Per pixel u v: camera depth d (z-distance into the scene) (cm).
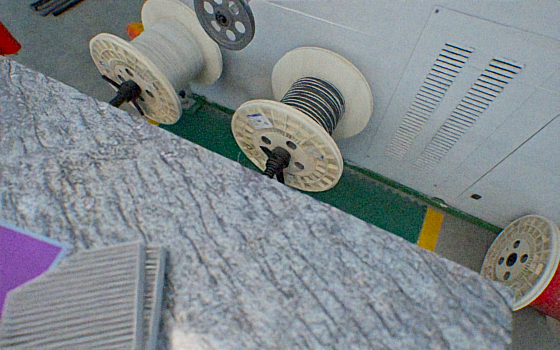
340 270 53.8
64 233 56.7
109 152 66.7
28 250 54.5
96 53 106.0
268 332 48.4
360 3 86.4
